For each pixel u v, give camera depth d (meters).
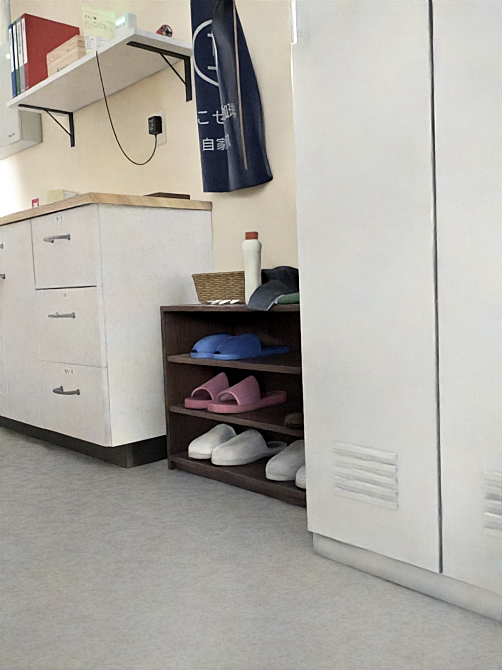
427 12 1.001
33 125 3.004
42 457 2.165
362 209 1.122
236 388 1.818
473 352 0.990
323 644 0.972
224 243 2.142
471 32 0.952
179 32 2.227
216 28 1.882
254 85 1.944
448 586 1.079
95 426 1.965
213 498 1.670
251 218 2.037
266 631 1.016
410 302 1.066
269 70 1.928
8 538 1.451
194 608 1.098
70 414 2.080
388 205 1.082
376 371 1.127
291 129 1.883
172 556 1.316
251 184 1.949
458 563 1.039
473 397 0.996
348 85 1.122
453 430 1.026
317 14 1.160
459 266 0.996
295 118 1.218
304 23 1.184
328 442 1.223
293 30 1.148
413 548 1.100
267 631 1.016
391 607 1.075
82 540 1.421
